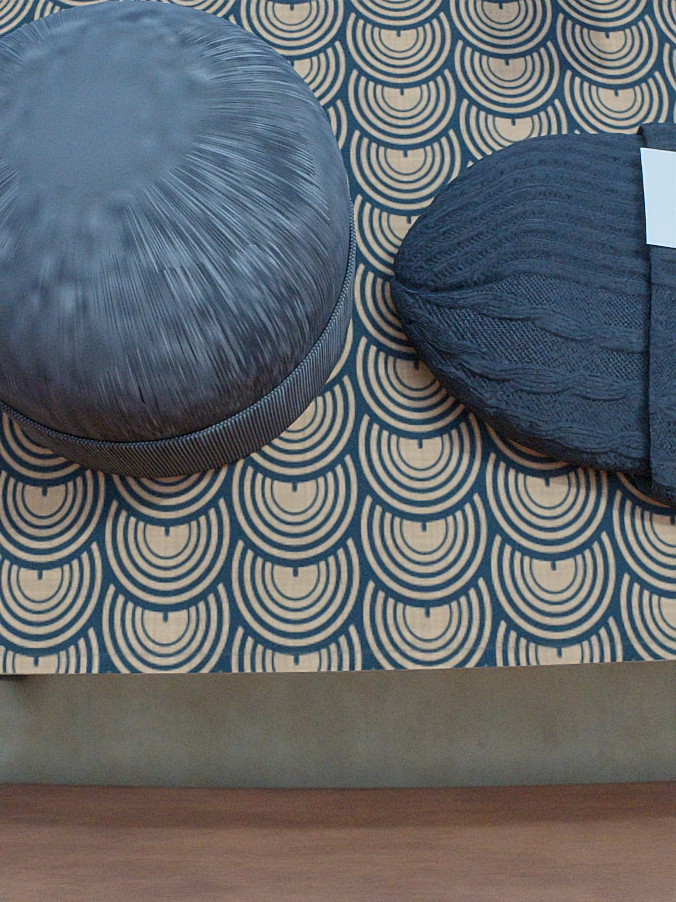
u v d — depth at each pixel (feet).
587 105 1.820
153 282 1.175
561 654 1.532
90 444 1.406
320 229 1.288
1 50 1.271
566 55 1.853
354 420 1.641
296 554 1.577
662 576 1.567
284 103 1.273
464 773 3.986
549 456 1.583
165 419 1.330
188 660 1.528
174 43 1.246
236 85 1.241
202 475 1.613
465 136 1.798
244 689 4.081
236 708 4.059
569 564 1.573
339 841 2.487
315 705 4.064
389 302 1.701
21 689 4.074
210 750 4.009
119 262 1.165
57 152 1.178
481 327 1.545
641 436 1.532
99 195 1.165
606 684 4.088
